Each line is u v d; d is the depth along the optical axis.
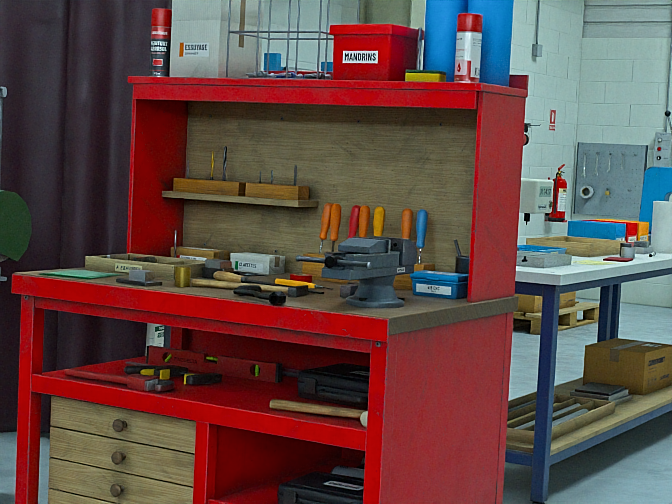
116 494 3.525
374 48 3.577
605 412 5.736
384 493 3.113
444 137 3.735
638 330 10.427
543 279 4.929
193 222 4.186
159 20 3.937
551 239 6.191
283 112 4.003
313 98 3.637
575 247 5.862
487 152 3.445
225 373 3.837
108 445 3.573
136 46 4.481
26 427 3.651
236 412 3.296
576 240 6.297
